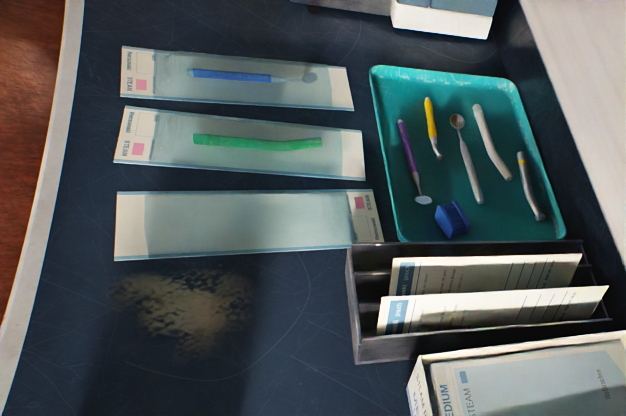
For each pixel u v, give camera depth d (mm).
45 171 629
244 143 712
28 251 577
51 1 1896
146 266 602
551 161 830
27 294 555
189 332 576
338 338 620
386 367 617
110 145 670
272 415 556
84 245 595
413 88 880
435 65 934
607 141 194
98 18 770
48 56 1776
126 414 520
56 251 584
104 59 736
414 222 735
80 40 741
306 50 860
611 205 193
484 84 931
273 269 643
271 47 841
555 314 661
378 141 802
